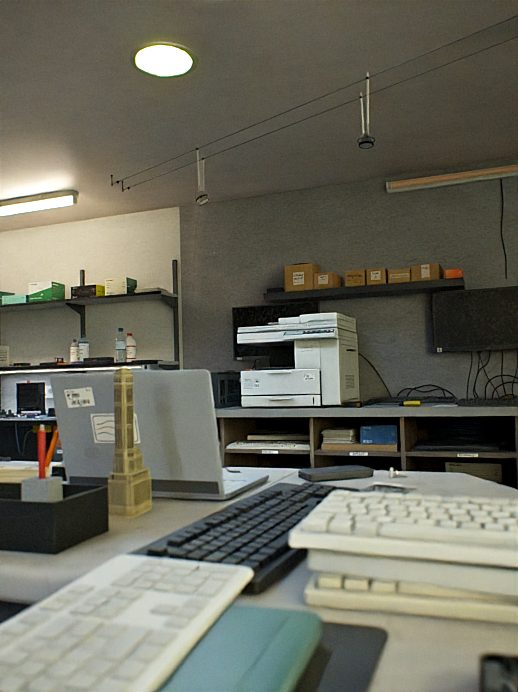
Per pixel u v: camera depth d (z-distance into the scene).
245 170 3.235
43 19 1.844
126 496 0.908
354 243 3.461
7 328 4.335
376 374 3.393
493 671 0.380
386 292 3.243
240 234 3.714
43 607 0.451
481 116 2.636
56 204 3.520
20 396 3.929
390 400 3.186
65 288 4.166
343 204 3.491
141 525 0.858
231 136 2.775
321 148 2.953
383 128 2.734
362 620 0.504
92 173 3.213
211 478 1.000
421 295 3.320
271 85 2.302
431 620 0.500
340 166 3.215
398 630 0.482
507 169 3.116
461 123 2.704
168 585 0.501
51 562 0.693
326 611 0.525
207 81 2.256
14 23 1.860
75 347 3.855
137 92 2.327
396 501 0.617
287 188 3.565
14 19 1.839
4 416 3.735
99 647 0.388
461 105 2.521
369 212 3.436
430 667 0.420
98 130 2.667
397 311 3.363
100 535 0.808
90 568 0.666
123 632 0.415
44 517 0.727
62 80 2.218
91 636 0.403
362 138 2.223
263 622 0.448
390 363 3.368
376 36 1.988
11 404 4.300
